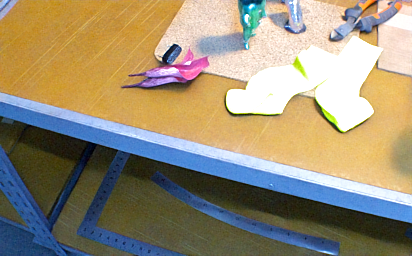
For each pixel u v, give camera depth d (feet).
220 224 4.175
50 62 2.474
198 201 4.330
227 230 4.133
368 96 2.249
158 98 2.275
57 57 2.498
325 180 1.948
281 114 2.189
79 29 2.647
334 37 2.490
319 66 2.303
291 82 2.288
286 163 2.011
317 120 2.159
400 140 2.066
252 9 2.225
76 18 2.718
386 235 4.010
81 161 4.740
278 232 4.094
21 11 2.804
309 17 2.643
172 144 2.097
